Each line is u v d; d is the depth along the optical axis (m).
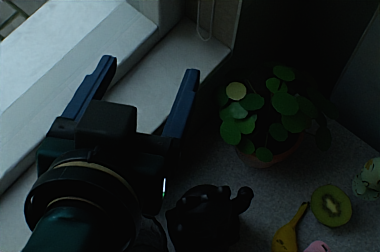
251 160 0.899
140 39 0.798
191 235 0.836
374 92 0.904
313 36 1.011
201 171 0.943
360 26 0.912
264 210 0.923
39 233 0.357
